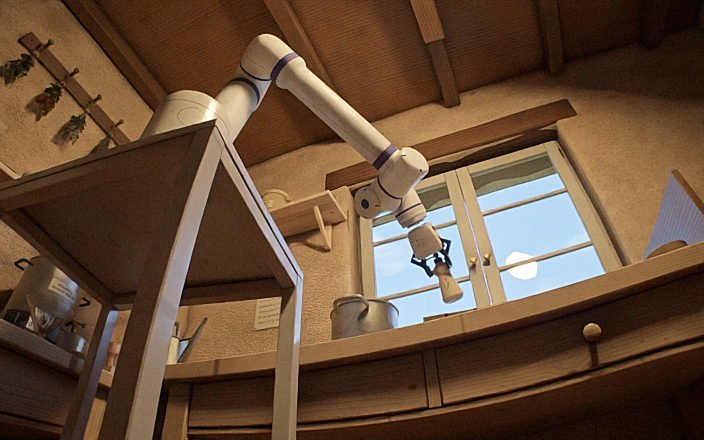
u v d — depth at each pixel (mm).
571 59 1956
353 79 2078
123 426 206
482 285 1508
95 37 1681
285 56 1117
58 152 1411
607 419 956
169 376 888
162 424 929
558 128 1742
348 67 2022
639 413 927
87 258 589
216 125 410
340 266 1733
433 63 1898
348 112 1126
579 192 1570
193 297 637
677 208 809
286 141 2382
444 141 1963
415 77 2073
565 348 619
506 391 621
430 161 1942
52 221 516
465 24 1836
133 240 554
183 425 810
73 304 1062
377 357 753
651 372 601
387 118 2263
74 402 535
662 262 596
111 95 1782
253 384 825
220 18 1776
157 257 296
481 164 1898
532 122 1797
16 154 1210
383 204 1179
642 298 605
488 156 1921
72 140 1434
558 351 622
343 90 2128
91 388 561
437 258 1299
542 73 1990
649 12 1643
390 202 1178
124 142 1766
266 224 524
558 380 596
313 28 1849
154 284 278
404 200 1266
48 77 1401
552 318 665
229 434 776
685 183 765
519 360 643
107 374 813
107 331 635
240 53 1930
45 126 1363
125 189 473
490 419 725
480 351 684
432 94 2155
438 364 703
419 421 680
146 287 278
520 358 645
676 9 1686
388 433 760
